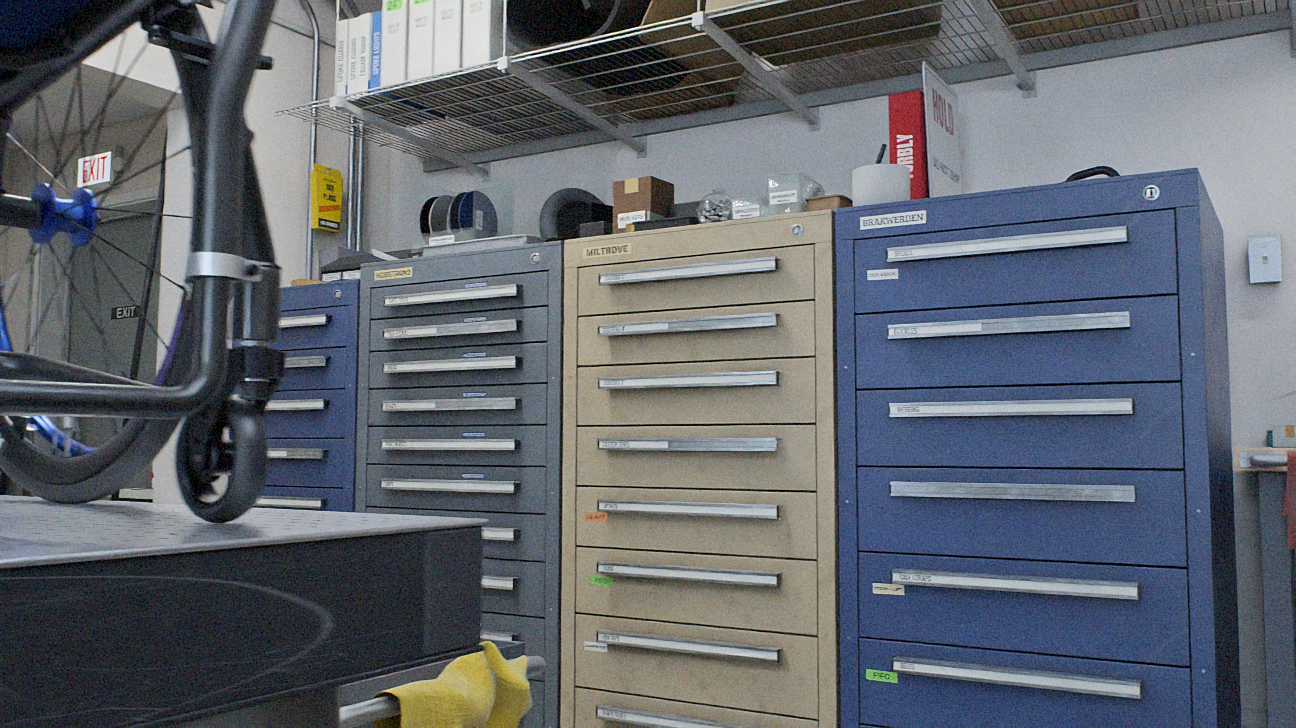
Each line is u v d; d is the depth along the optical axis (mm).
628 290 2792
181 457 861
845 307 2484
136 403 688
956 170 2875
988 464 2296
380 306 3240
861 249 2476
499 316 3004
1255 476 2683
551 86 3234
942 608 2325
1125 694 2103
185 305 971
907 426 2392
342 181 3960
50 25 990
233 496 817
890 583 2387
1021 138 3036
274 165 3802
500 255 3015
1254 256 2675
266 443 830
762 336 2588
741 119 3491
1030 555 2240
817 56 3071
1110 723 2139
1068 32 2861
